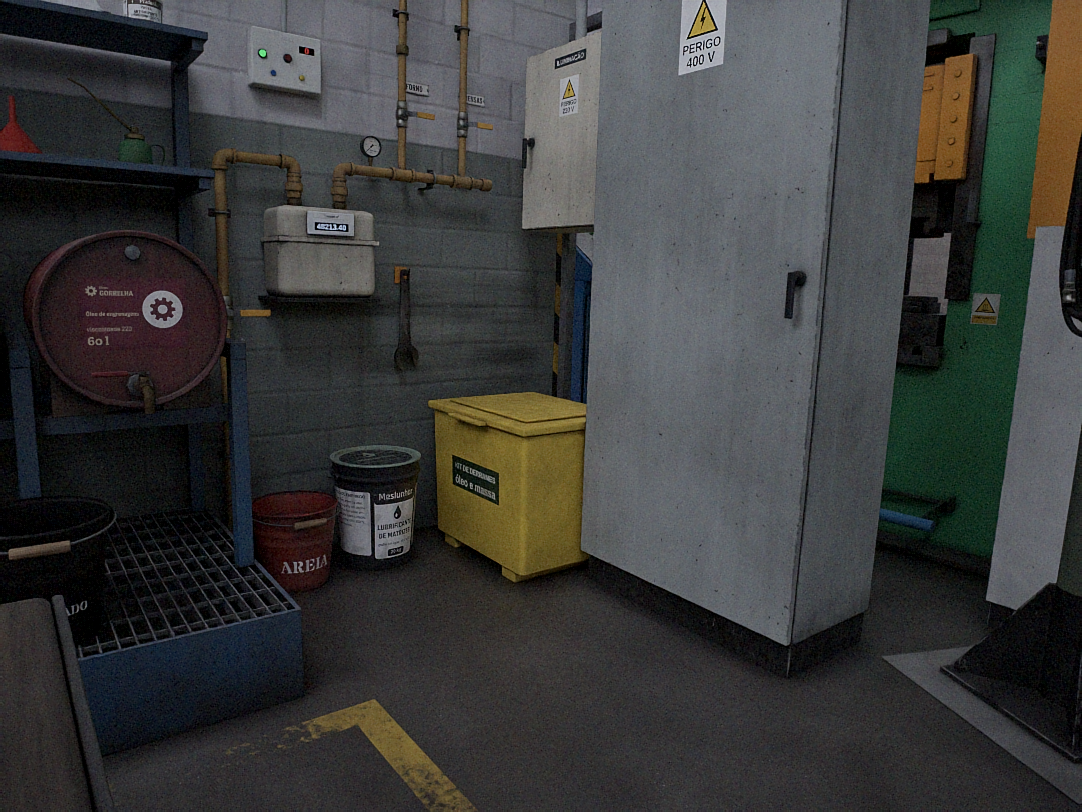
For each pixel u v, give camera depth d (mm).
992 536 2651
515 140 2895
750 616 1889
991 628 2156
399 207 2646
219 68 2220
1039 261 1986
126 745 1479
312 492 2456
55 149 2001
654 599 2212
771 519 1816
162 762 1449
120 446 2214
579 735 1596
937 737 1613
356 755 1501
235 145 2282
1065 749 1536
